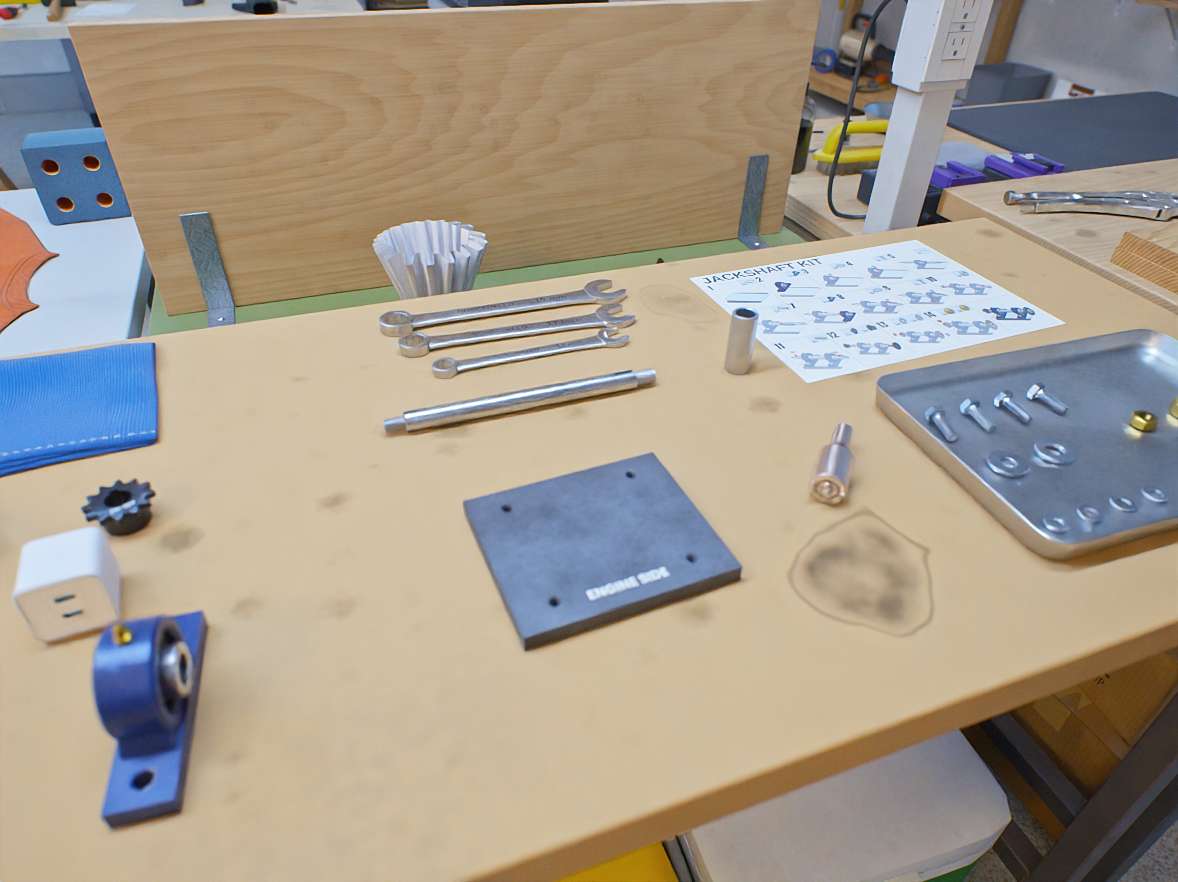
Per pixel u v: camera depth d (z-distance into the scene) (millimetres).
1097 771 1141
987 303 776
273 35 796
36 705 398
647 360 677
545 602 444
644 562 470
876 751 413
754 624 450
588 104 950
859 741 397
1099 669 461
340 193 909
